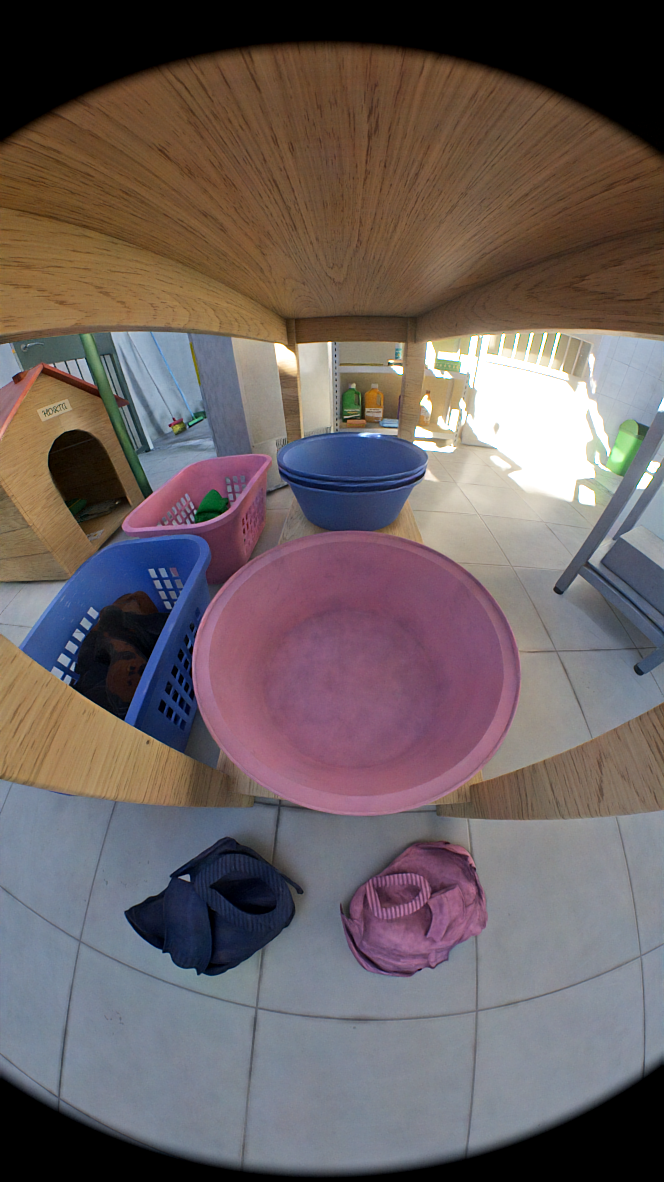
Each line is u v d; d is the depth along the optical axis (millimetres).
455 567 385
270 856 368
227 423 1046
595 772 123
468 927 239
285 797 197
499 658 290
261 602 423
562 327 135
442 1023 168
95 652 438
